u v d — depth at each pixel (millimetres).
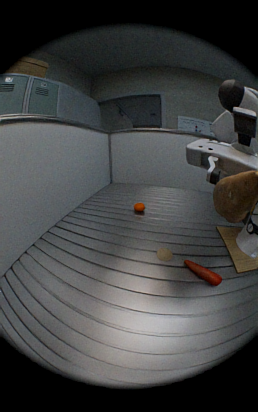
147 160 1019
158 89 888
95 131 755
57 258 332
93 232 482
